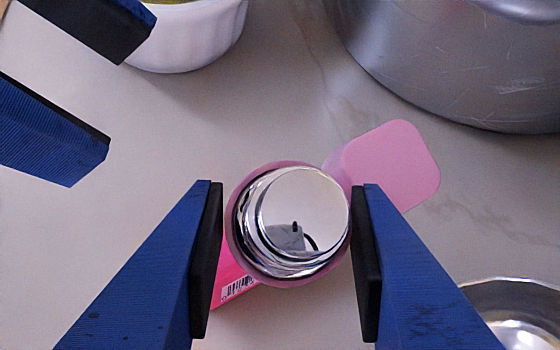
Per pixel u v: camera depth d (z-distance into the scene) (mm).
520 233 272
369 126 290
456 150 288
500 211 276
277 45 307
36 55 292
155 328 87
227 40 286
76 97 283
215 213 122
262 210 103
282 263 110
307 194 103
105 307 91
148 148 274
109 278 246
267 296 249
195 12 259
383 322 101
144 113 282
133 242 254
